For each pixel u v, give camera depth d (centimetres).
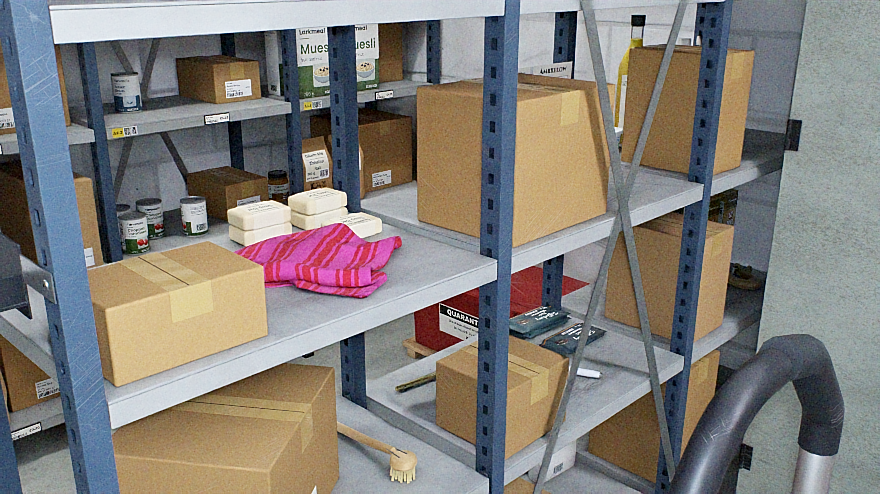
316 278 109.0
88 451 81.6
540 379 140.9
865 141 160.3
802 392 72.9
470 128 126.4
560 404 143.5
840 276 169.8
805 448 78.6
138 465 104.3
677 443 183.6
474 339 183.4
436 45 294.3
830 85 162.5
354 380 156.2
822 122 165.2
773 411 187.6
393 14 96.3
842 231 167.4
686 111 167.9
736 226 233.0
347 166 142.5
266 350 94.7
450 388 144.1
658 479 188.6
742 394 60.2
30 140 71.2
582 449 210.0
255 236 126.6
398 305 108.7
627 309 189.9
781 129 217.5
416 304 111.1
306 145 272.1
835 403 74.2
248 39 284.9
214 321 90.9
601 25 249.1
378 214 144.0
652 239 180.8
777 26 212.0
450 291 115.5
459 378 141.8
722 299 187.7
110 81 254.4
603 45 249.9
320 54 262.9
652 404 191.3
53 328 78.7
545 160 127.1
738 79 167.3
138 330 84.8
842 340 172.6
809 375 68.9
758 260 230.7
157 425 111.0
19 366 224.6
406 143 308.0
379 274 111.7
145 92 262.2
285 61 255.1
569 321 192.8
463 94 125.9
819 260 172.1
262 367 94.9
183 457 103.9
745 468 196.0
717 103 159.0
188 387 88.3
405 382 164.6
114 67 254.2
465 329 265.5
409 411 154.0
